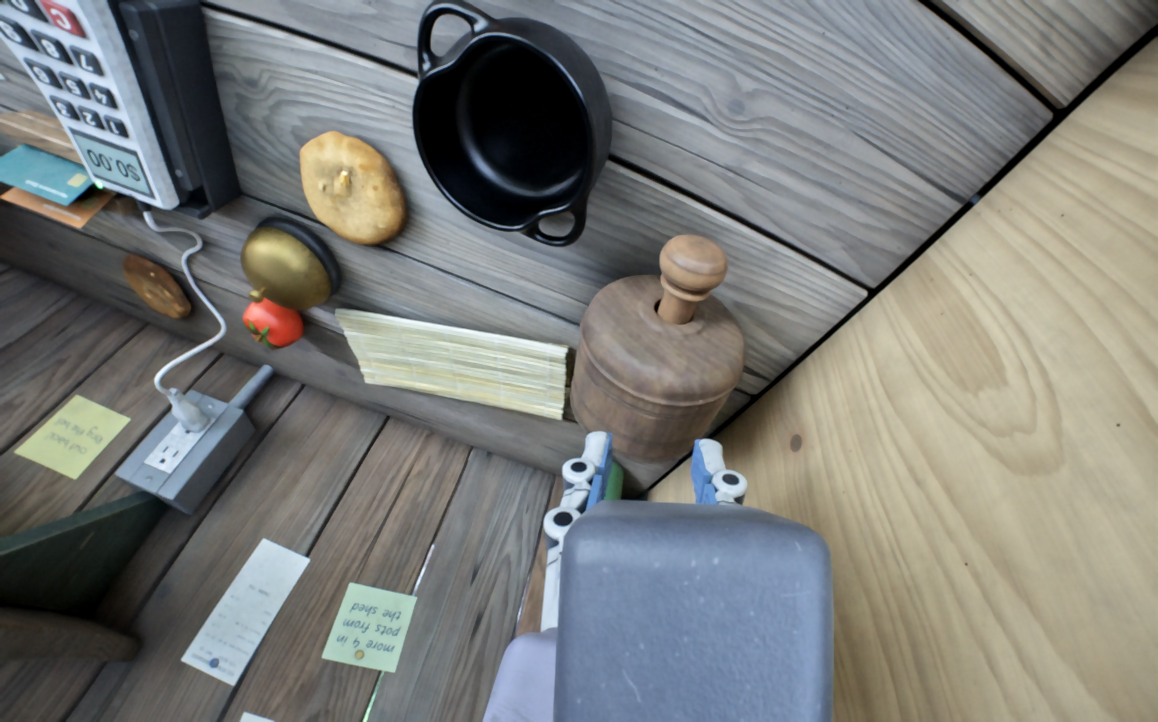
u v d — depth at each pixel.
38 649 0.206
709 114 0.215
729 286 0.296
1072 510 0.131
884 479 0.220
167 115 0.209
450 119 0.224
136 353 0.445
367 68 0.220
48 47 0.167
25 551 0.228
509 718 0.079
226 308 0.417
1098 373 0.136
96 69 0.174
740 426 0.392
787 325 0.312
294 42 0.211
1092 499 0.126
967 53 0.166
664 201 0.257
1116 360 0.131
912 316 0.239
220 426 0.400
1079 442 0.136
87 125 0.202
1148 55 0.142
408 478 0.495
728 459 0.390
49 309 0.424
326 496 0.447
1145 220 0.131
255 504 0.412
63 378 0.392
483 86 0.216
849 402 0.267
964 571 0.162
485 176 0.251
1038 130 0.181
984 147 0.195
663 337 0.237
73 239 0.370
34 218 0.353
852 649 0.198
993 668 0.136
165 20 0.180
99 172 0.228
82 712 0.261
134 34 0.171
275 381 0.500
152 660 0.300
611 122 0.206
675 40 0.191
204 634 0.329
